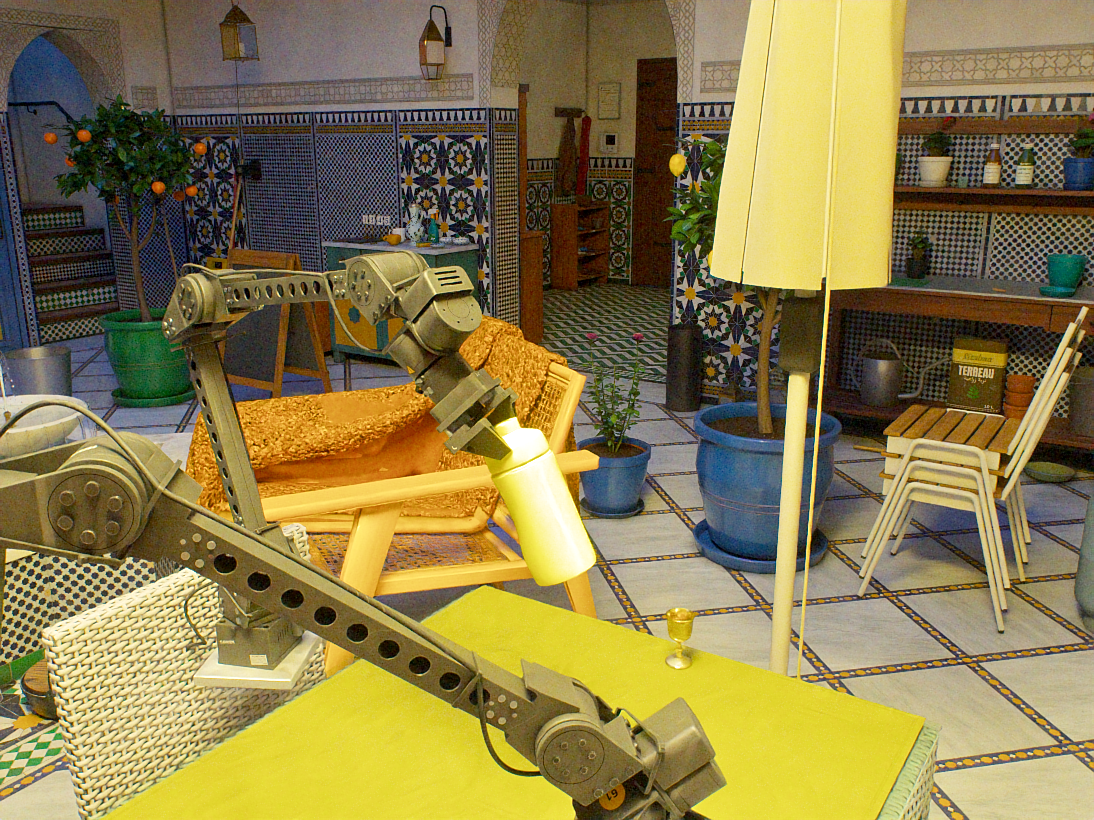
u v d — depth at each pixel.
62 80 8.582
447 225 6.583
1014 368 4.829
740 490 3.475
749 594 3.384
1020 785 2.381
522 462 1.029
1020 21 4.479
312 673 1.717
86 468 0.634
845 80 1.583
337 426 2.837
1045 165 4.553
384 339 6.575
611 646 1.525
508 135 6.366
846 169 1.609
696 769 0.782
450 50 6.249
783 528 1.915
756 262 1.685
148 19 7.561
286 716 1.343
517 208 6.571
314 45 6.874
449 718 1.337
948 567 3.593
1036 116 4.528
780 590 1.949
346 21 6.665
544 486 1.034
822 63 1.579
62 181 5.480
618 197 10.406
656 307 9.150
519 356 2.704
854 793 1.182
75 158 5.246
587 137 10.211
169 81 7.791
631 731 0.800
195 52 7.562
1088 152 4.336
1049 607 3.284
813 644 3.048
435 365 1.032
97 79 7.411
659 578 3.508
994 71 4.581
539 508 1.034
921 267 4.806
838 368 5.288
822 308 1.785
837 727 1.314
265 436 2.802
